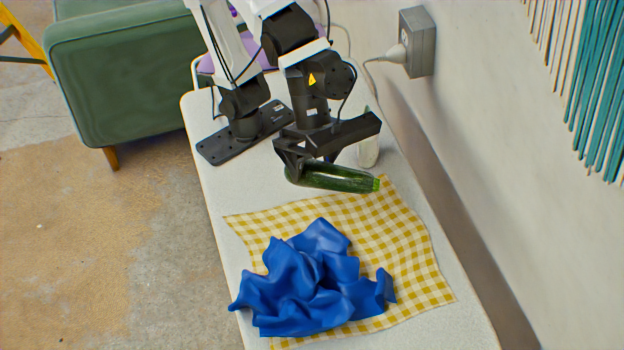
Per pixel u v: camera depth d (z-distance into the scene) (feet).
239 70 4.665
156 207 8.652
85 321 7.751
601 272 3.622
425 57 5.079
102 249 8.319
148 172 9.001
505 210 4.580
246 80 4.685
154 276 8.053
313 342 4.123
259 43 4.102
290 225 4.635
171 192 8.782
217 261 8.128
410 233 4.543
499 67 4.147
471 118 4.736
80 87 7.875
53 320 7.781
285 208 4.720
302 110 4.156
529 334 4.712
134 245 8.328
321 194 4.779
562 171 3.745
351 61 5.561
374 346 4.087
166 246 8.294
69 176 9.034
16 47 10.645
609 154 3.093
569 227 3.824
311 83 3.964
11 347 7.610
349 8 6.961
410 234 4.539
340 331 4.151
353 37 7.090
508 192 4.466
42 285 8.064
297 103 4.153
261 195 4.803
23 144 9.420
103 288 7.994
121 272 8.110
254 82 4.762
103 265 8.182
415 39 4.947
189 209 8.605
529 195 4.192
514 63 3.957
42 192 8.898
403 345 4.080
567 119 3.375
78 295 7.957
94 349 7.540
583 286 3.840
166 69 7.999
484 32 4.221
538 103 3.809
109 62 7.745
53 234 8.492
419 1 5.110
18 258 8.308
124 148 9.274
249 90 4.738
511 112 4.145
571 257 3.888
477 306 4.205
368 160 4.830
